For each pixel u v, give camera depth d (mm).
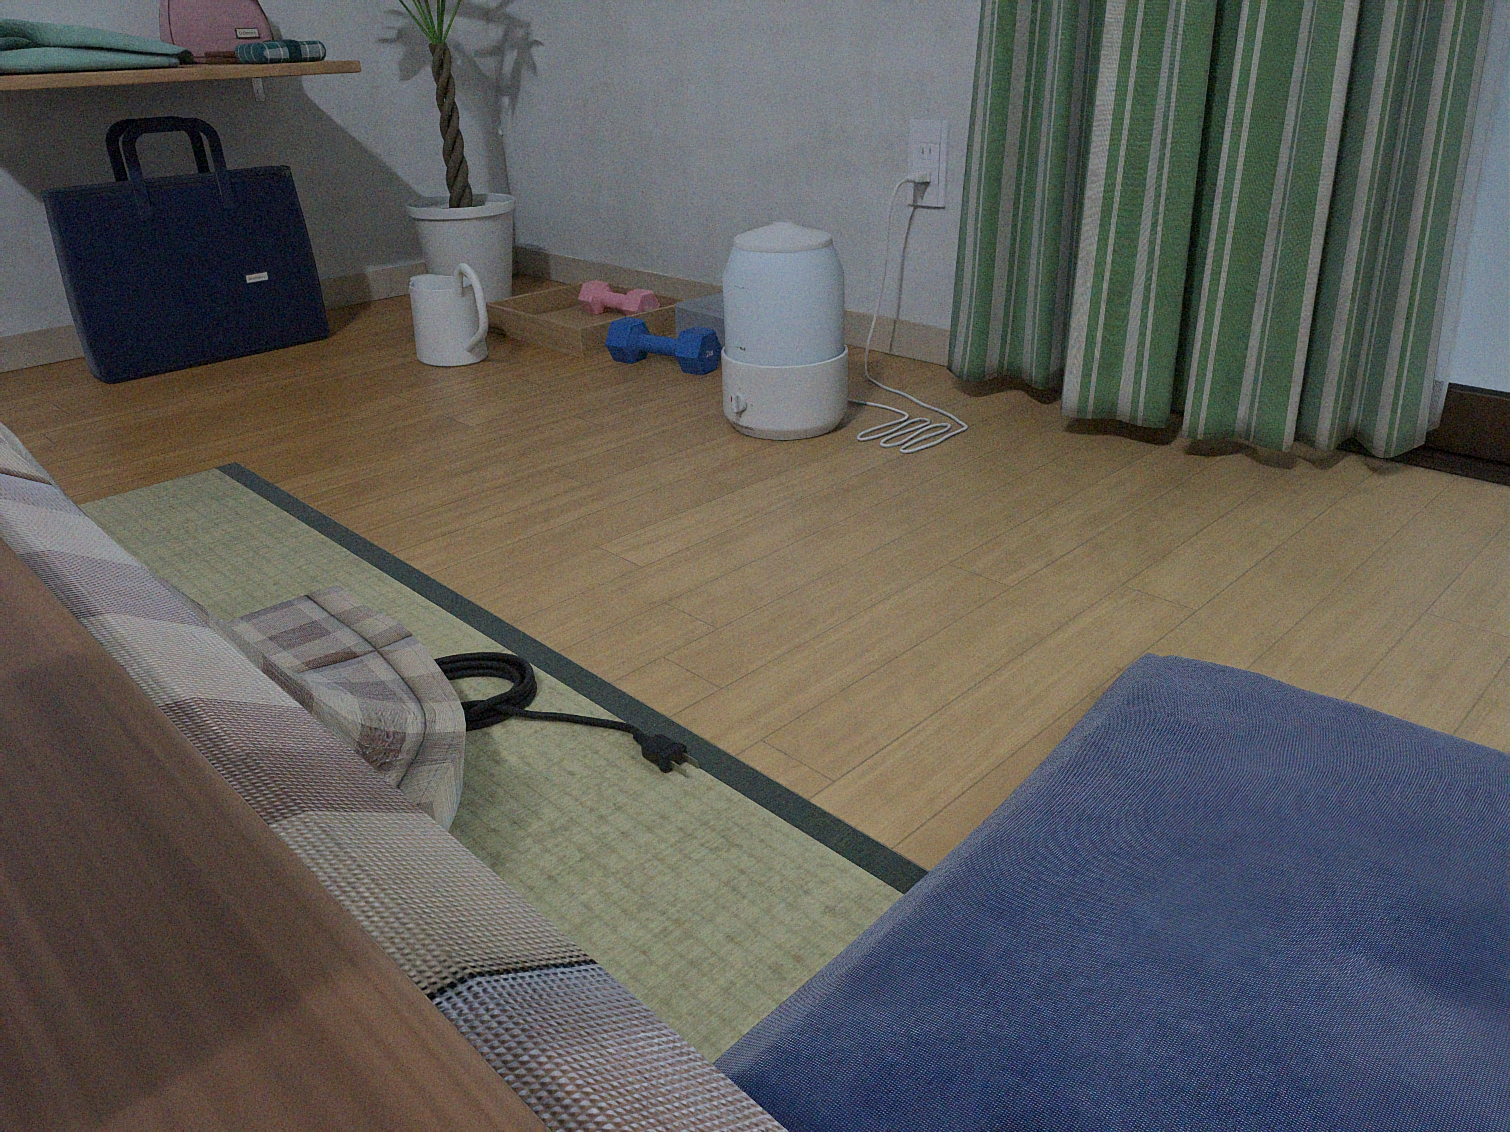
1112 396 1369
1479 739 810
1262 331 1246
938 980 549
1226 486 1255
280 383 1745
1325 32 1085
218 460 1431
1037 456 1358
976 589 1046
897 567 1093
